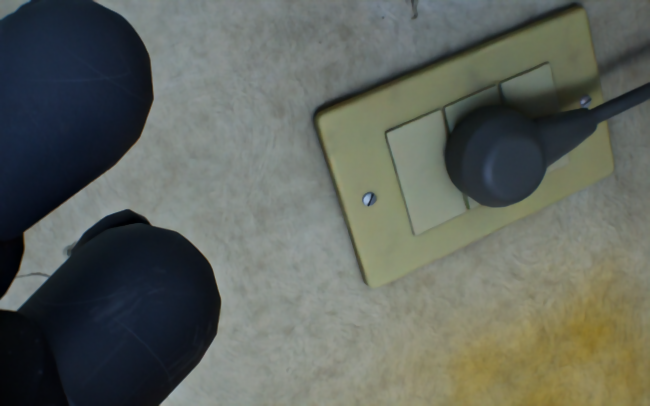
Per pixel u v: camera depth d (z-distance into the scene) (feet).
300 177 1.206
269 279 1.237
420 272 1.318
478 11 1.221
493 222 1.309
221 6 1.099
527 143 1.184
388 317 1.323
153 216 1.152
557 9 1.263
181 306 0.347
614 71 1.330
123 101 0.311
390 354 1.345
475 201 1.281
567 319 1.447
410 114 1.209
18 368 0.323
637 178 1.408
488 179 1.181
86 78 0.301
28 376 0.319
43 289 0.353
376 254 1.258
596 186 1.384
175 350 0.348
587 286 1.440
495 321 1.395
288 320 1.267
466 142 1.189
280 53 1.144
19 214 0.303
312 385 1.315
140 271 0.344
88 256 0.351
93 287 0.341
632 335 1.512
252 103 1.152
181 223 1.168
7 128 0.290
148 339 0.340
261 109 1.158
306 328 1.281
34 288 1.125
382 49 1.190
